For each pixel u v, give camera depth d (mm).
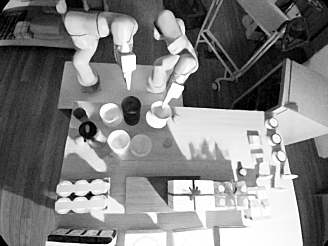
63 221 826
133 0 2485
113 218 865
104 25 642
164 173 978
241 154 1091
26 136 1649
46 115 1747
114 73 1230
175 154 1025
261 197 934
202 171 1016
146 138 967
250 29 2505
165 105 898
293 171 1966
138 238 781
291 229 980
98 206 786
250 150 1110
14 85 1796
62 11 1407
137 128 1042
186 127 1094
